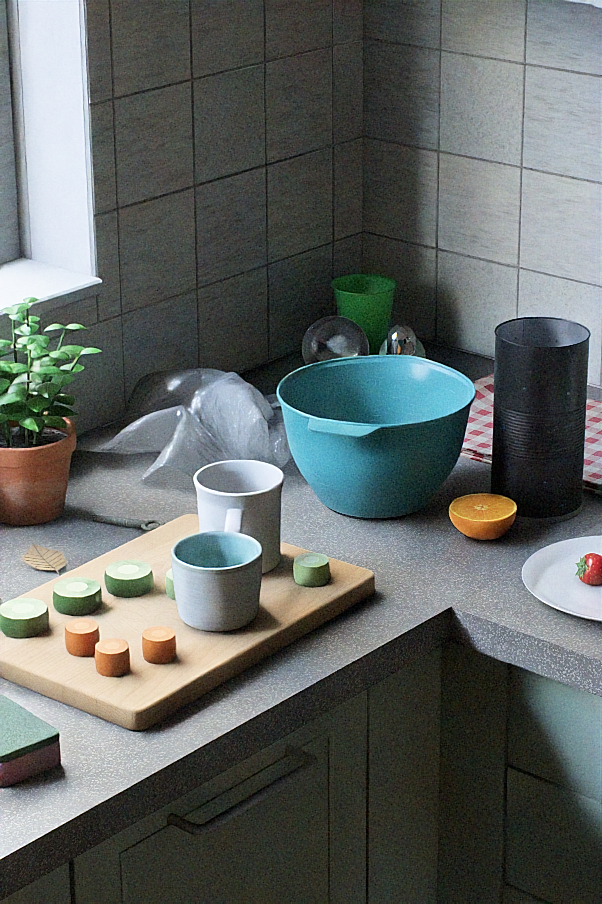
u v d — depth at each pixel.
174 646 1.943
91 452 2.475
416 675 2.153
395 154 2.768
